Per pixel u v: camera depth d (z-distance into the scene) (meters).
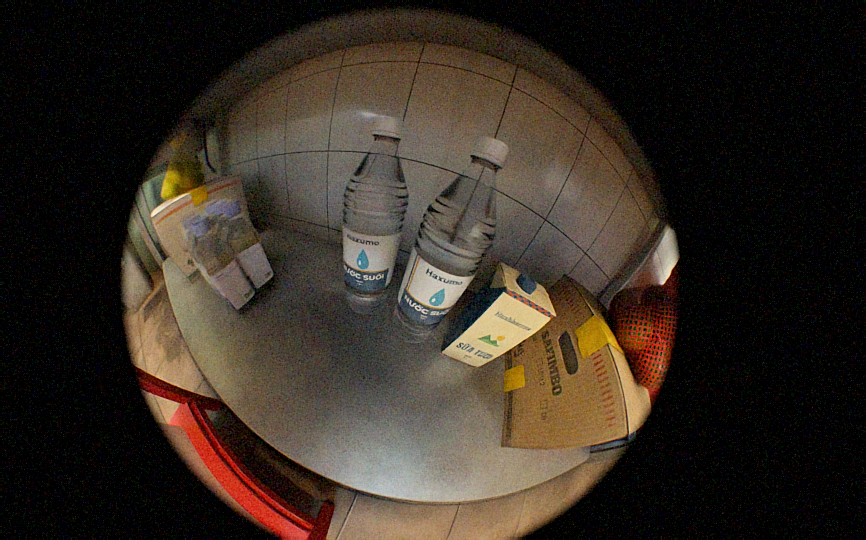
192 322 0.149
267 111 0.191
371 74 0.140
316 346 0.233
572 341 0.134
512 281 0.151
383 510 0.126
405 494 0.092
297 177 0.362
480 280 0.436
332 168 0.329
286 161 0.326
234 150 0.285
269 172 0.358
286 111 0.203
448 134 0.219
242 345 0.182
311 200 0.412
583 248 0.241
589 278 0.274
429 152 0.258
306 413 0.154
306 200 0.415
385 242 0.188
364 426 0.163
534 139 0.157
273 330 0.225
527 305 0.139
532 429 0.119
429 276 0.166
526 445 0.108
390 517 0.110
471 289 0.468
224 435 0.126
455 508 0.129
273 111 0.195
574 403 0.084
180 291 0.166
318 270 0.358
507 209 0.284
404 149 0.266
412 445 0.153
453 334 0.247
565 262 0.291
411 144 0.254
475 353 0.229
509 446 0.133
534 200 0.243
